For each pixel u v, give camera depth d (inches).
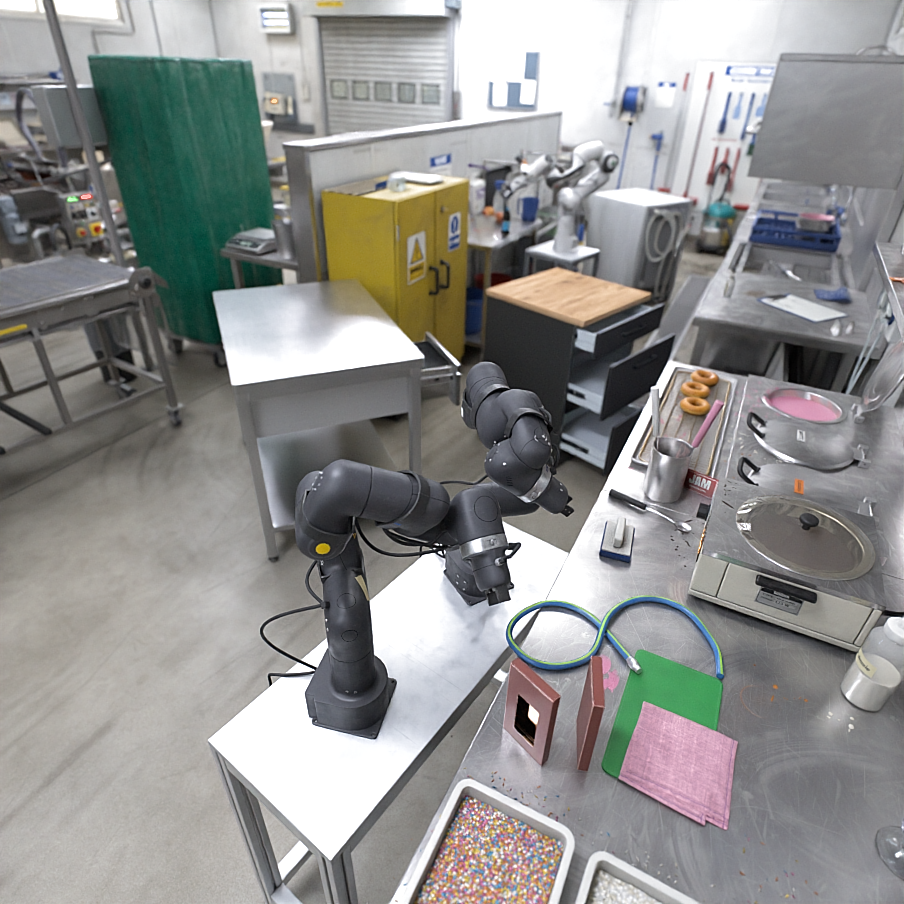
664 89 265.84
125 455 123.73
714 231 267.62
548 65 282.46
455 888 29.19
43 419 134.95
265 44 343.48
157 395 146.00
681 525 54.25
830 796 34.28
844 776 35.28
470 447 130.05
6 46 266.26
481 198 171.00
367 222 116.30
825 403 74.92
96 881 59.88
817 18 232.27
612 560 50.30
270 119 364.77
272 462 110.27
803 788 34.62
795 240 143.78
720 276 122.04
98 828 63.99
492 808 32.36
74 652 82.70
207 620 88.05
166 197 136.29
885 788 34.75
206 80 131.33
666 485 56.01
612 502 57.07
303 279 127.30
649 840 32.04
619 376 108.21
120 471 118.93
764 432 65.94
